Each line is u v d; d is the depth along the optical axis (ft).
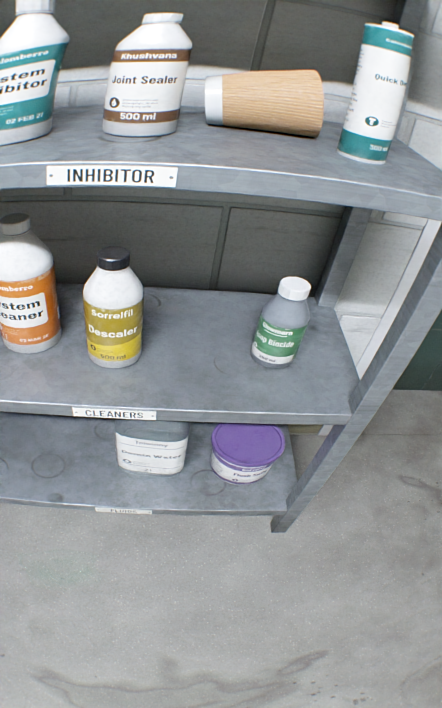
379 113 1.233
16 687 1.853
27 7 0.801
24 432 3.155
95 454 3.102
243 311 2.568
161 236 2.419
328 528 3.323
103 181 1.180
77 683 2.037
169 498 2.919
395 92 1.157
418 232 2.422
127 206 2.263
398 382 4.381
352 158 1.392
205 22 1.398
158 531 3.179
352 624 2.693
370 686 2.152
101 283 1.812
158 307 2.516
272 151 1.335
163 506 2.870
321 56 1.590
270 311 2.045
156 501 2.891
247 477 2.941
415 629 2.619
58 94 1.711
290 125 1.432
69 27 1.311
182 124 1.513
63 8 1.197
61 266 2.534
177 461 2.864
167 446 2.698
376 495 3.579
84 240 2.410
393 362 1.809
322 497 3.531
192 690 2.152
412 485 3.676
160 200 2.256
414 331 1.676
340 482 3.651
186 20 1.377
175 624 2.628
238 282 2.684
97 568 2.890
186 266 2.581
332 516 3.406
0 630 2.303
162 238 2.429
